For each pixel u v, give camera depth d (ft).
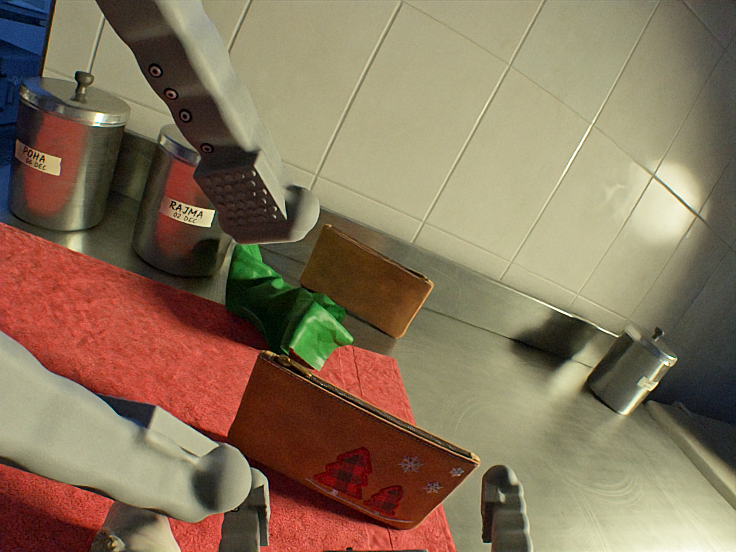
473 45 1.919
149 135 1.876
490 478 0.690
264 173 0.420
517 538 0.494
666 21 1.950
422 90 1.995
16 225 1.281
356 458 0.929
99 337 1.083
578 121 2.179
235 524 0.541
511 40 1.926
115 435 0.224
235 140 0.395
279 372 0.900
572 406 2.236
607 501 1.537
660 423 2.853
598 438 2.024
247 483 0.307
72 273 1.236
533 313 2.647
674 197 2.520
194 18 0.306
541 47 1.959
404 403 1.553
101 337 1.088
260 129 0.425
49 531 0.607
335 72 1.895
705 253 2.813
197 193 1.430
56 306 1.078
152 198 1.446
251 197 0.443
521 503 0.603
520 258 2.543
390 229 2.322
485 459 1.479
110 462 0.217
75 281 1.214
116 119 1.349
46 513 0.628
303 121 1.982
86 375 0.948
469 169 2.227
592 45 1.979
